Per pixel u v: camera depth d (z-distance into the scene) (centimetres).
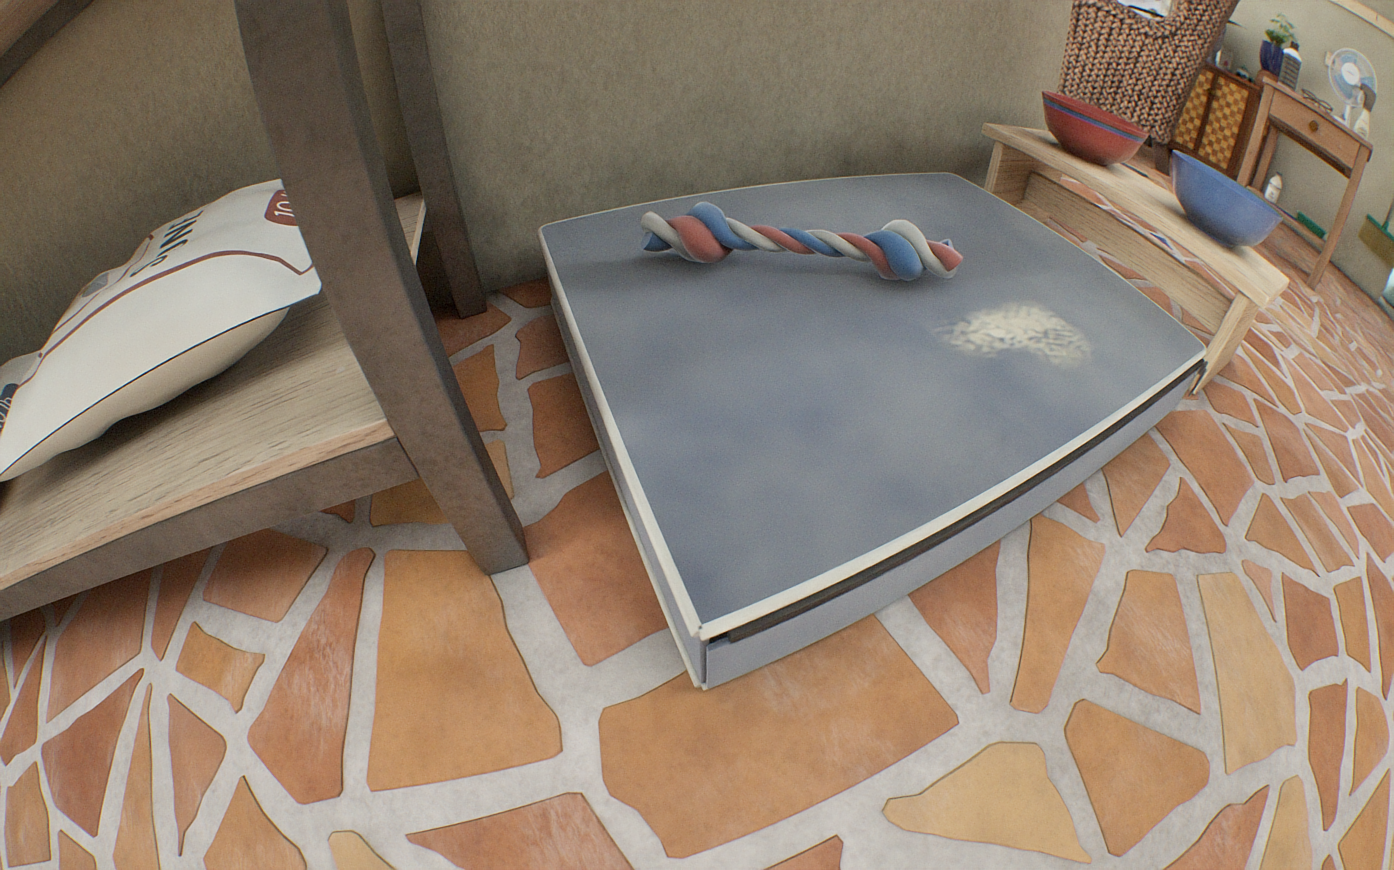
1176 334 34.8
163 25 18.4
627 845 19.5
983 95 59.2
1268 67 109.3
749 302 35.7
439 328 49.8
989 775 20.5
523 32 37.3
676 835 19.9
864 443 26.2
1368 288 101.3
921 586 29.1
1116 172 49.5
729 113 50.8
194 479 17.5
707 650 20.4
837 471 24.9
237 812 16.6
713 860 19.0
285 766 19.7
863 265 39.8
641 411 28.1
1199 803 15.3
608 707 24.7
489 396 42.0
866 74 52.3
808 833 19.8
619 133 48.2
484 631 27.5
